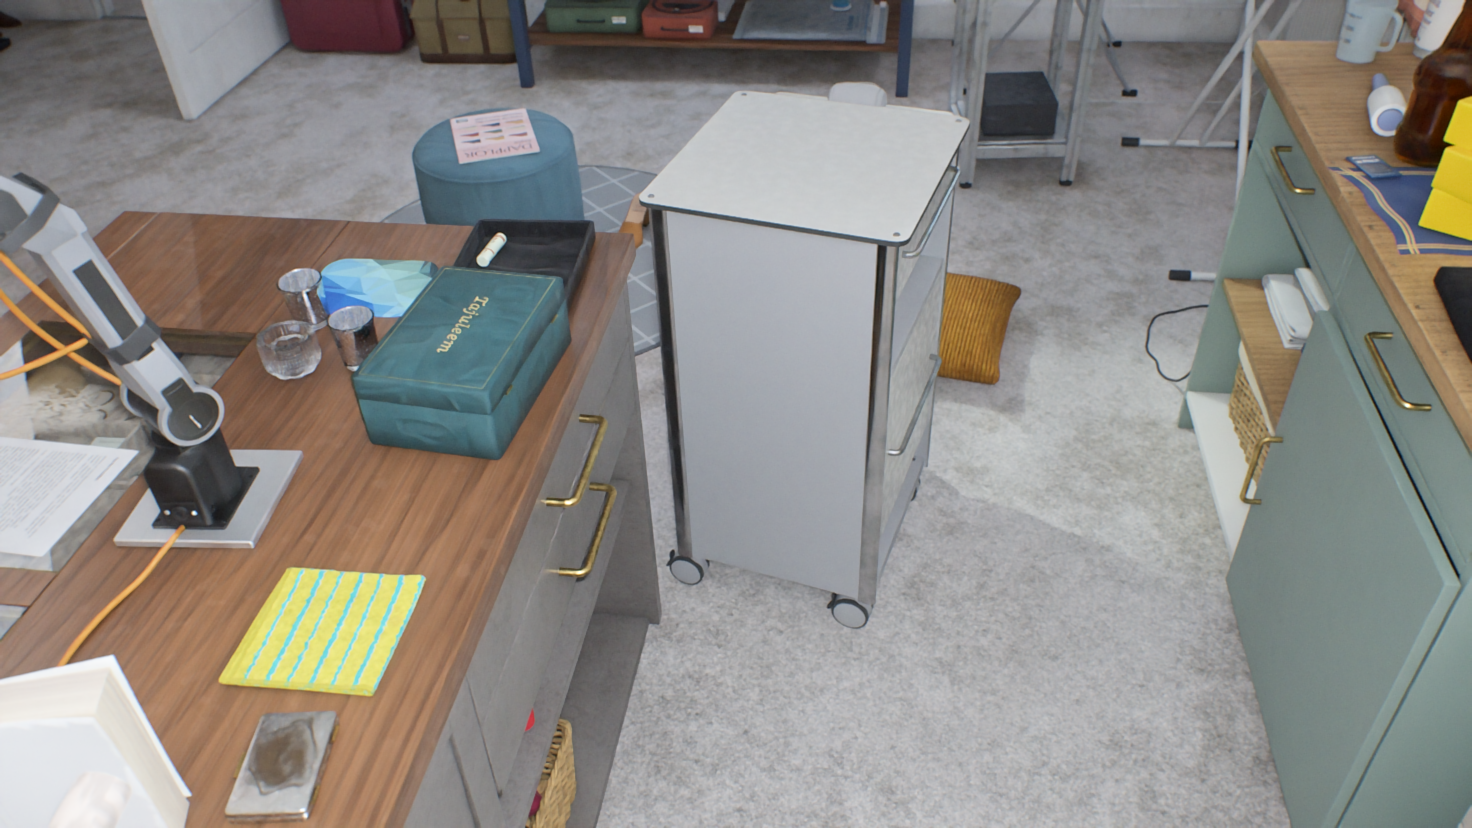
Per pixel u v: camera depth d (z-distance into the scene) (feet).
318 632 3.501
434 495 4.015
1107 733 6.624
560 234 5.388
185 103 13.764
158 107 14.318
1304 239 6.314
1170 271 10.338
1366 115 6.124
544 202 10.028
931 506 8.164
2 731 2.618
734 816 6.288
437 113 13.901
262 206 12.150
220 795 3.098
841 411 6.254
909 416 7.006
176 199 12.341
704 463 6.894
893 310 5.734
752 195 5.858
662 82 14.413
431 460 4.165
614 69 14.805
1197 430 8.191
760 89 14.129
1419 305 4.713
